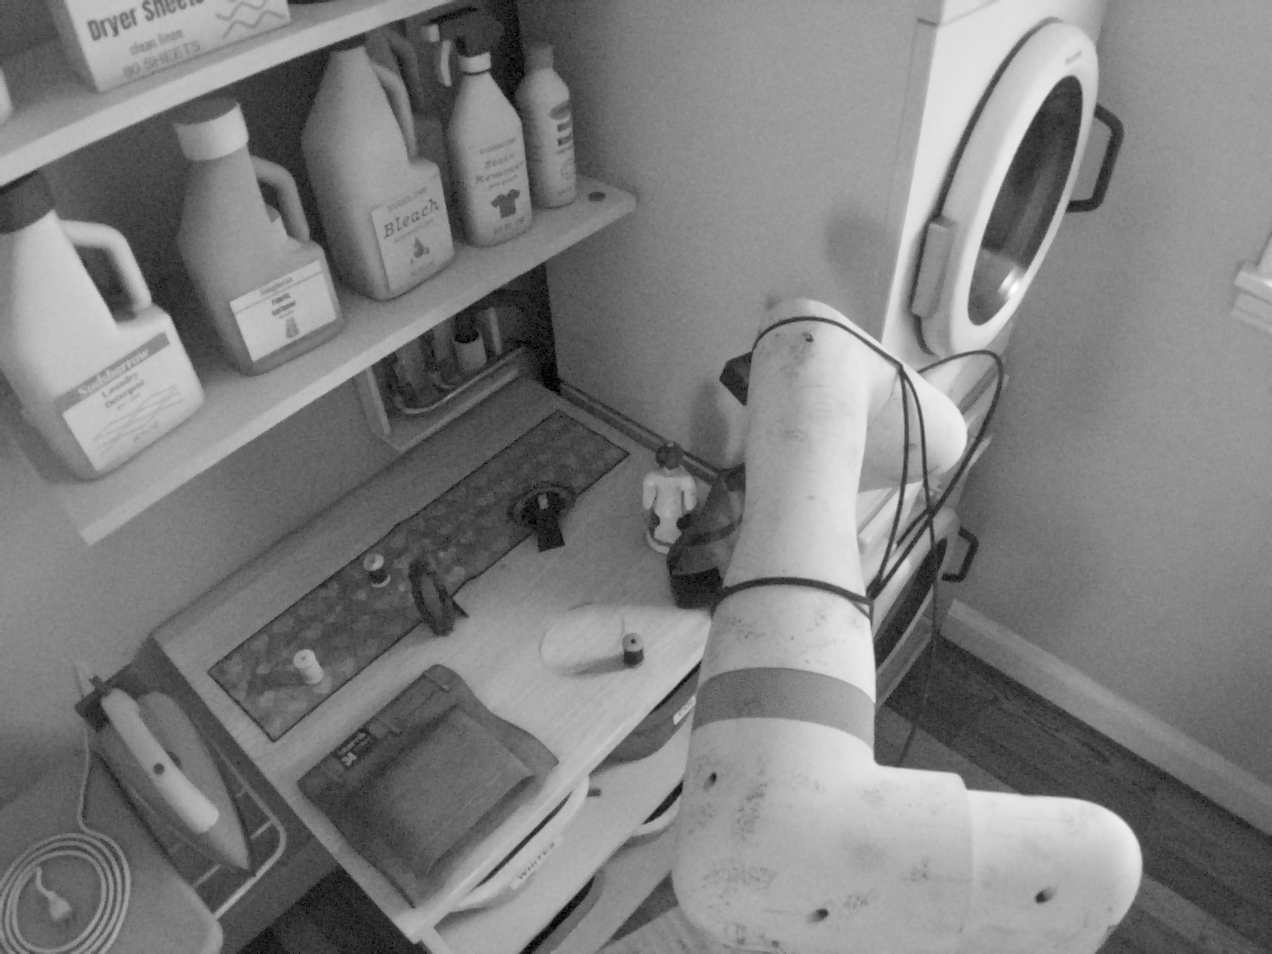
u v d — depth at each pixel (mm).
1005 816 495
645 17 928
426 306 921
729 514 1110
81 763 1015
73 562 1013
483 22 843
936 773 530
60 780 996
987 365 1455
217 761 1034
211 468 1121
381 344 881
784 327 745
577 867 1361
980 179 883
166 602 1160
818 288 994
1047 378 1573
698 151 995
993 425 1724
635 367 1328
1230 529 1460
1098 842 475
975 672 2103
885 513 1298
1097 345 1461
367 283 913
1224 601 1548
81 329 672
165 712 1012
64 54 674
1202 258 1242
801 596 577
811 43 813
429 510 1309
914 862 469
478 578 1219
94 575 1046
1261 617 1504
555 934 1435
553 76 960
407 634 1155
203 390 835
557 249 1018
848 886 468
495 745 996
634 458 1378
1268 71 1019
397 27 1016
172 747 971
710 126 961
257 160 758
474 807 931
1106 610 1777
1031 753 1942
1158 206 1247
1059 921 461
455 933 1286
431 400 1339
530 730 1053
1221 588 1539
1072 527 1724
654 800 1440
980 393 1495
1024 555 1859
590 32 995
